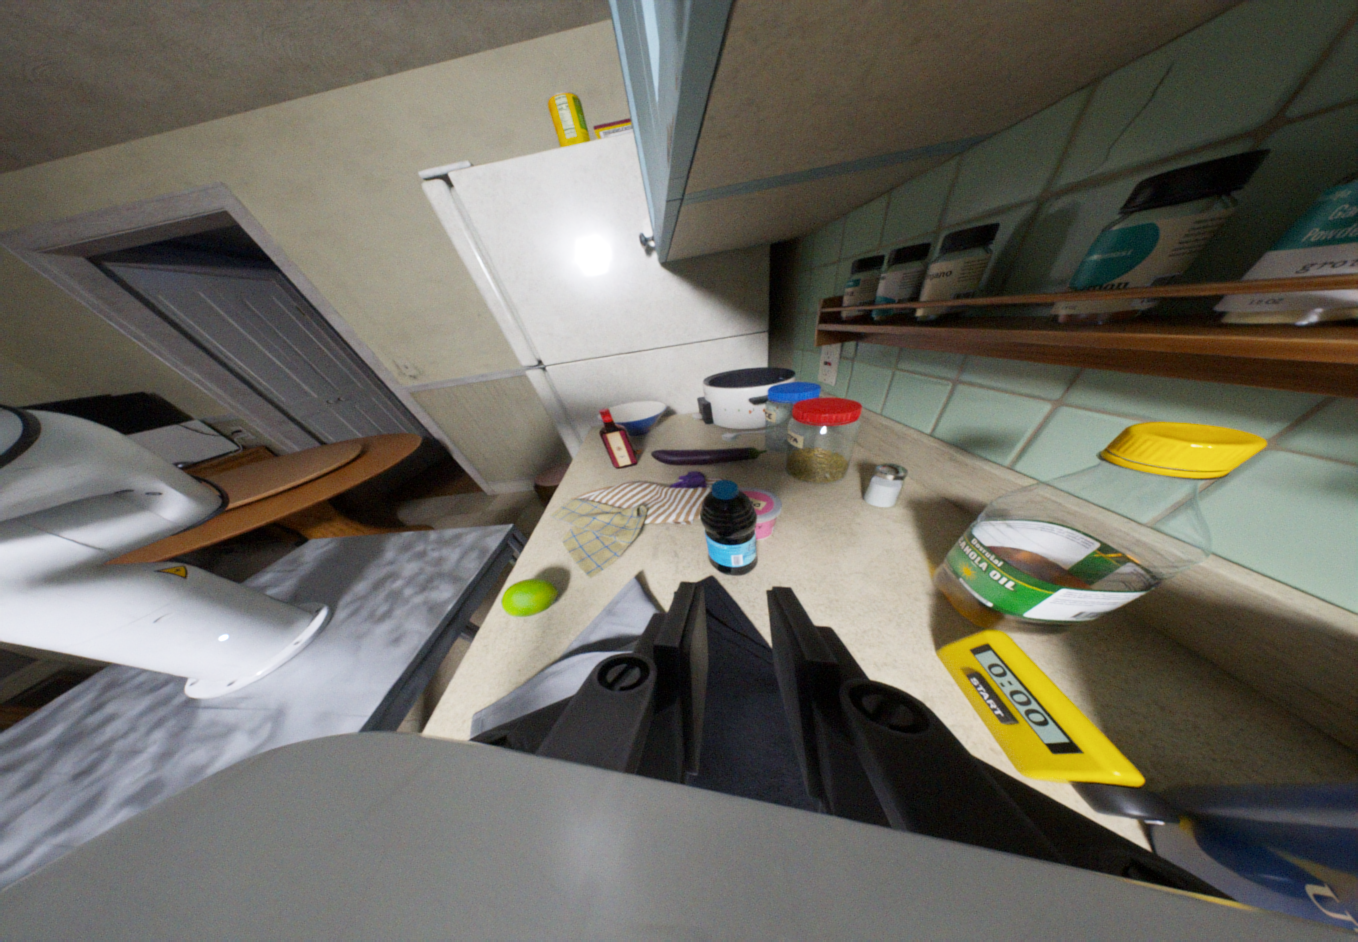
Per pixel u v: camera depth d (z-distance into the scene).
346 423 2.245
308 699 0.304
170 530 0.292
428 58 0.881
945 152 0.295
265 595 0.365
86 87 0.807
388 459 1.324
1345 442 0.158
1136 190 0.176
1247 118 0.164
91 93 0.824
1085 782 0.155
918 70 0.170
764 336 0.774
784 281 0.749
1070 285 0.210
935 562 0.313
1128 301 0.192
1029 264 0.270
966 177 0.303
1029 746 0.170
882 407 0.499
